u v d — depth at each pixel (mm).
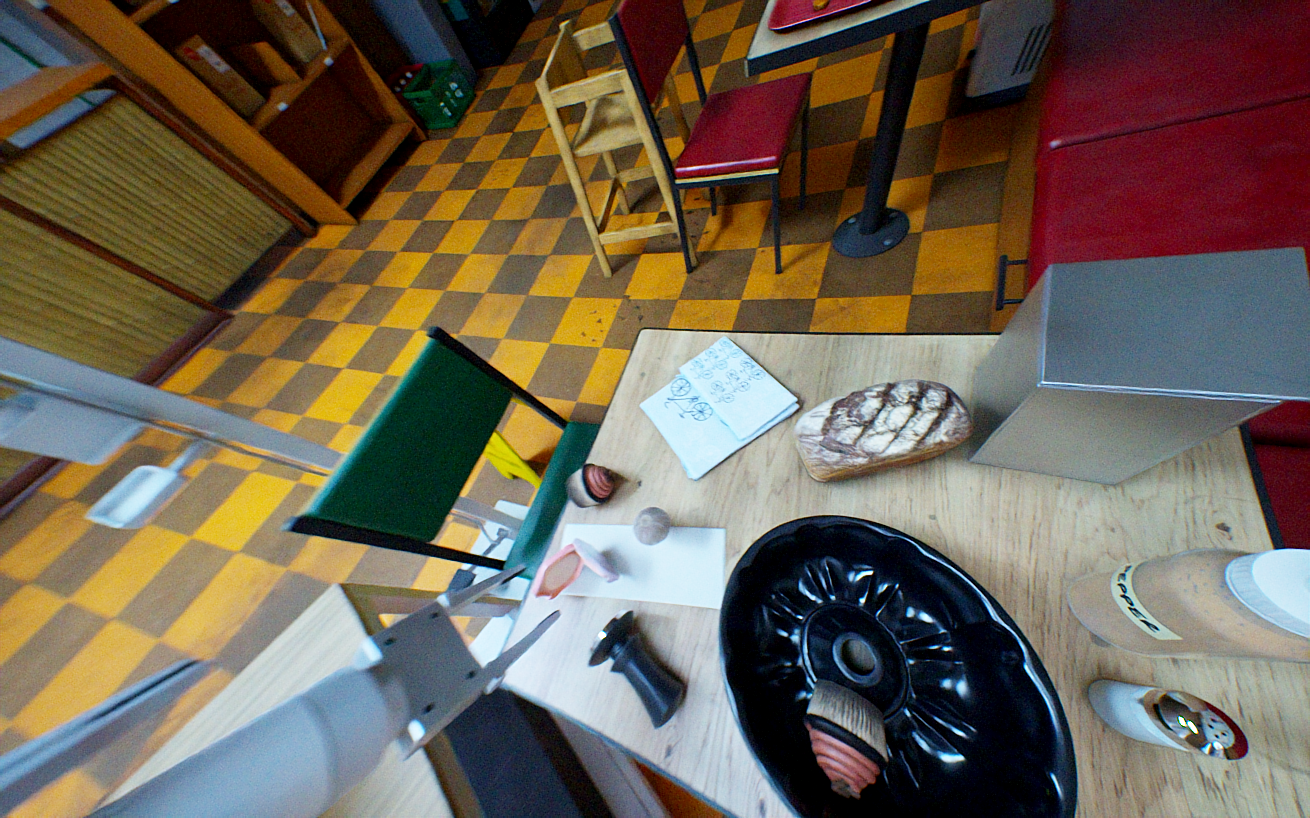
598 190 2500
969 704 402
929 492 494
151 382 2703
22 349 657
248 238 2966
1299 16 1008
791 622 464
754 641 461
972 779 377
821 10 1068
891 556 441
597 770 981
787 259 1768
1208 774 366
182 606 1817
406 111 3396
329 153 3336
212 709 782
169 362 2744
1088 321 371
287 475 2041
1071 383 351
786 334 664
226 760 276
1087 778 376
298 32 2980
